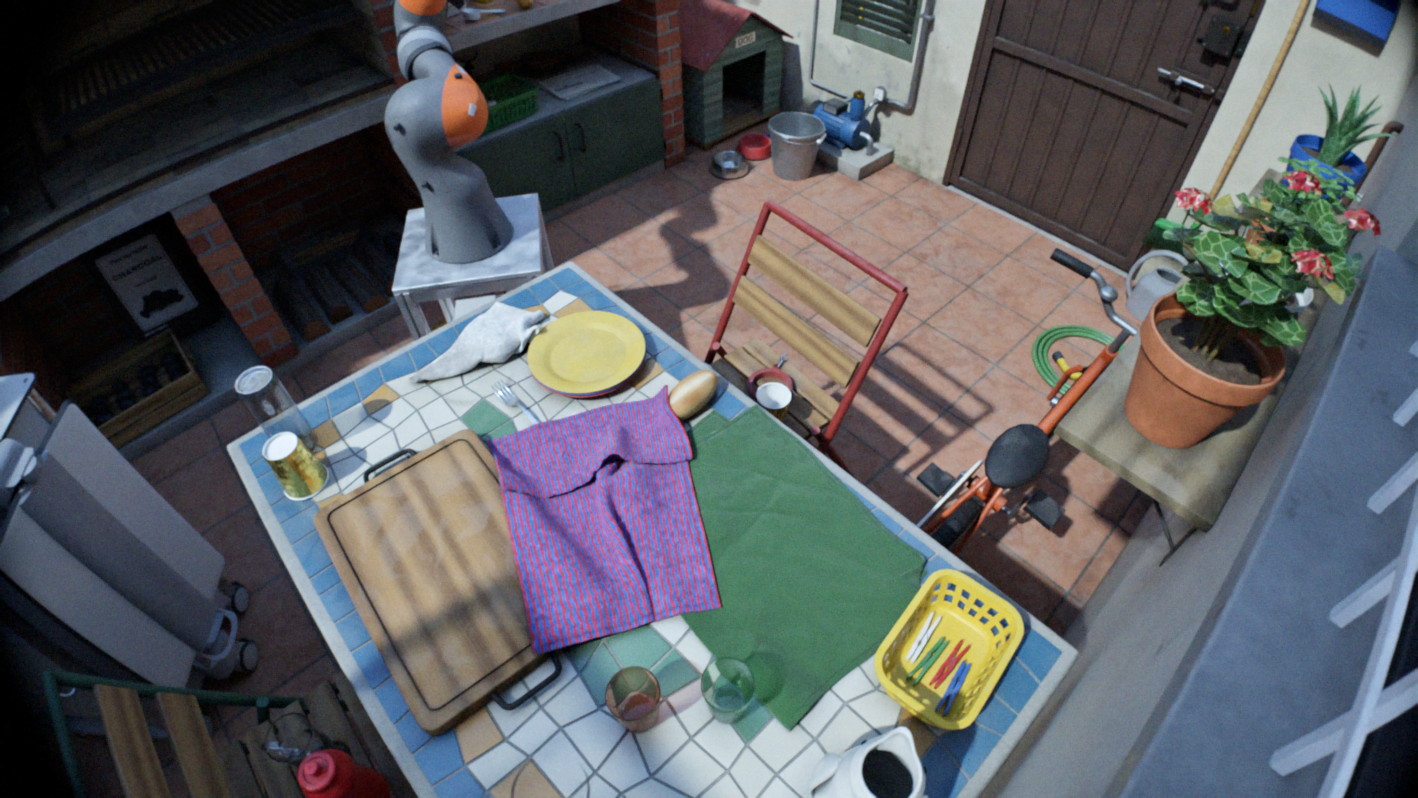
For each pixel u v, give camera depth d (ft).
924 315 8.171
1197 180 7.448
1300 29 5.866
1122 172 8.146
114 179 5.395
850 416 7.085
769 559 3.279
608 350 4.167
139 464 6.493
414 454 3.607
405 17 5.536
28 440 3.390
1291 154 3.955
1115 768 1.500
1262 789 1.092
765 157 10.569
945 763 2.673
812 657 2.959
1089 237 8.940
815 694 2.830
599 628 2.971
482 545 3.213
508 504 3.339
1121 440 2.805
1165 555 3.220
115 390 6.759
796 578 3.214
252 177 7.639
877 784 2.592
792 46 10.812
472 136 5.221
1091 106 7.979
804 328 4.896
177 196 5.576
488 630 2.932
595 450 3.670
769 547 3.322
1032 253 9.061
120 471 3.837
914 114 9.855
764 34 10.213
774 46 10.522
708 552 3.279
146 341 6.938
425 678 2.779
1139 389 2.729
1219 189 7.311
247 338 6.791
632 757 2.682
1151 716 1.287
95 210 5.112
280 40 5.546
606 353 4.150
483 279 5.699
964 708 2.699
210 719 4.787
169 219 7.179
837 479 3.598
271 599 5.586
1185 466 2.714
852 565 3.263
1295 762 1.067
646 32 8.993
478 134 5.264
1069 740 2.223
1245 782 1.103
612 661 2.946
